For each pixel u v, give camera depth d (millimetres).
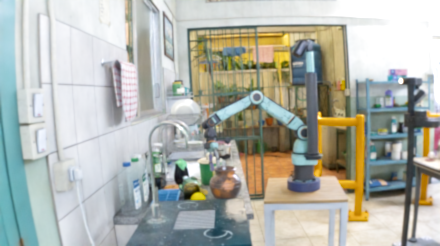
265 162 6275
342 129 4760
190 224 1052
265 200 1498
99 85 1276
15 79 703
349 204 3664
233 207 1193
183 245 890
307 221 3277
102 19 1330
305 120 7401
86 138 1125
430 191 3792
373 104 3951
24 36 729
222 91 8608
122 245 1351
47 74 855
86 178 1100
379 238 2711
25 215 711
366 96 3612
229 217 1095
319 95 7229
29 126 718
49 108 865
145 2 2286
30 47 775
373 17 3818
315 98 1484
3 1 636
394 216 3161
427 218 2991
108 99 1380
